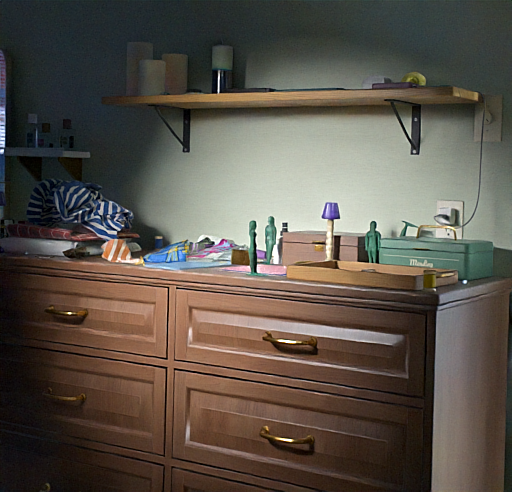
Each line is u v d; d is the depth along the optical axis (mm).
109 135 3063
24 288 2596
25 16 3243
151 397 2382
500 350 2321
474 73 2429
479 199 2428
